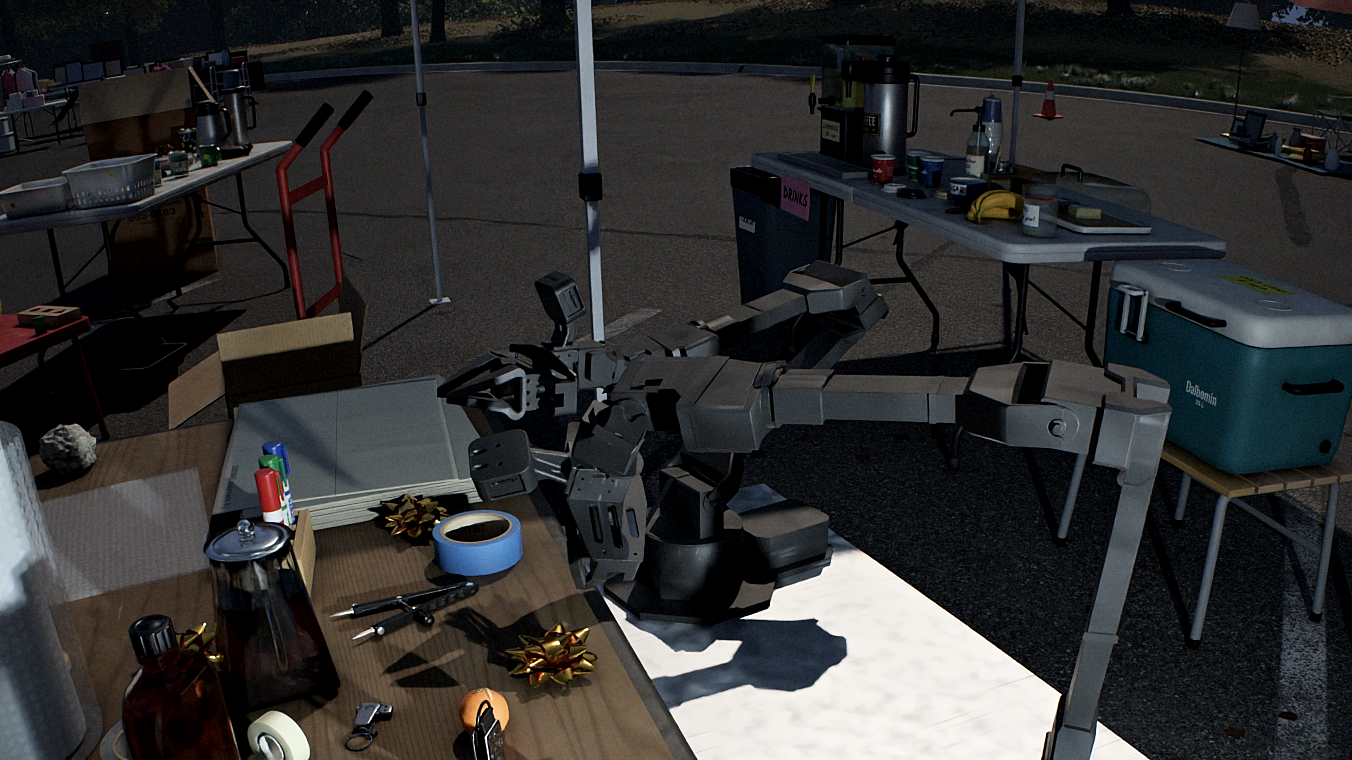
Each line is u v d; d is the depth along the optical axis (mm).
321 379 2320
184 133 5382
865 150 3758
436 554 1320
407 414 1672
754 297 4849
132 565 1364
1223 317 2248
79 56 49224
